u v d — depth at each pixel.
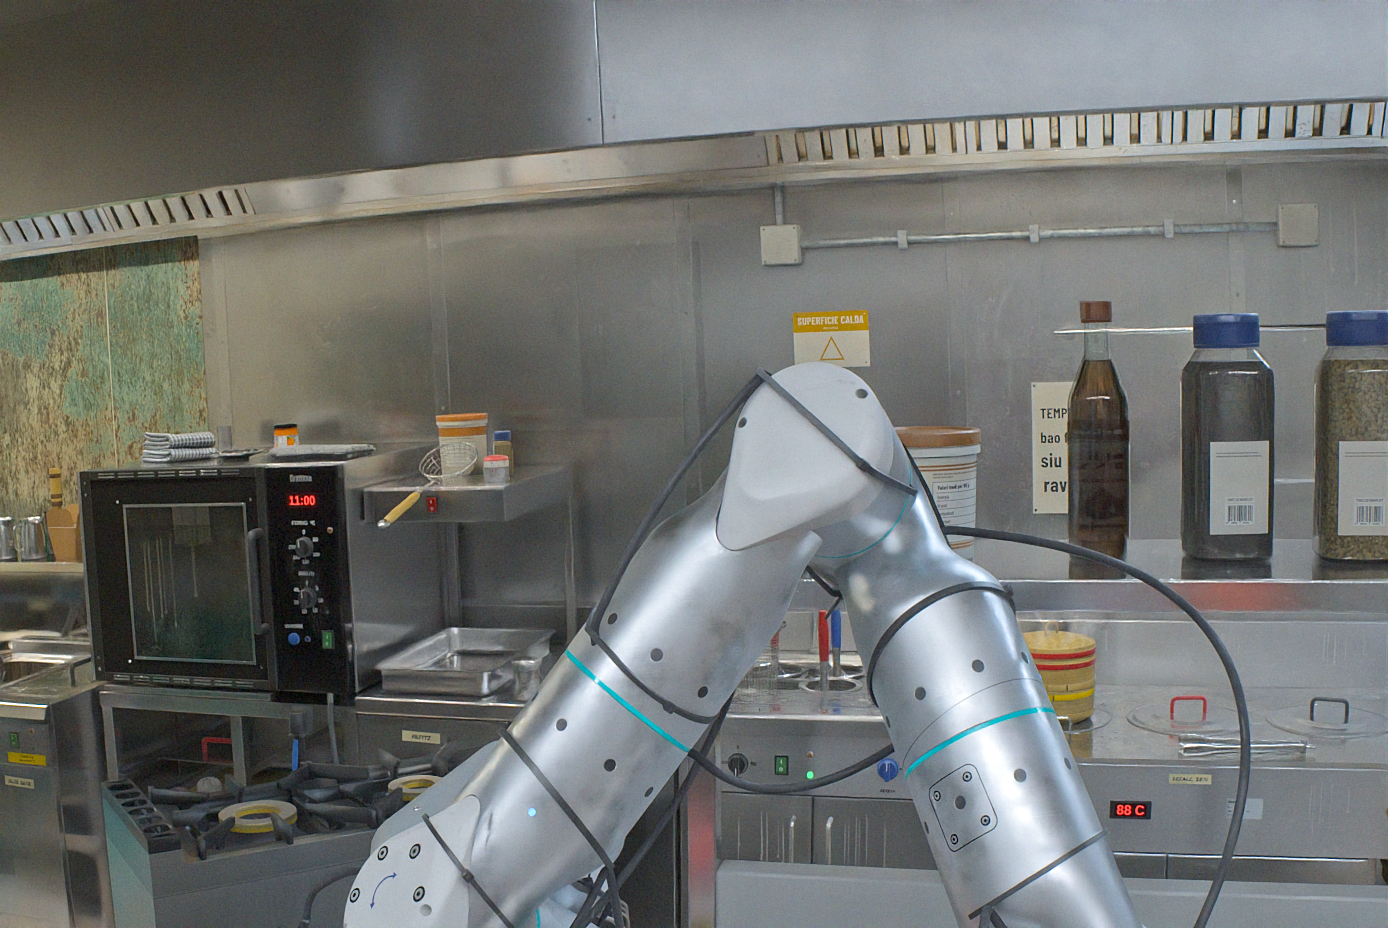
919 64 2.546
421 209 3.975
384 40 2.963
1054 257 3.441
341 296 4.242
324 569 3.565
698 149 3.592
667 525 0.929
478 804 0.928
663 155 3.636
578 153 3.707
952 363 3.577
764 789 0.961
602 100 2.797
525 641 3.957
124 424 4.601
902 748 0.876
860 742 3.098
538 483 3.704
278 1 3.048
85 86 3.270
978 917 0.813
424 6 2.918
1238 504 1.273
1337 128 2.990
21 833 3.823
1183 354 3.341
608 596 0.914
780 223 3.686
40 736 3.747
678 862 3.333
